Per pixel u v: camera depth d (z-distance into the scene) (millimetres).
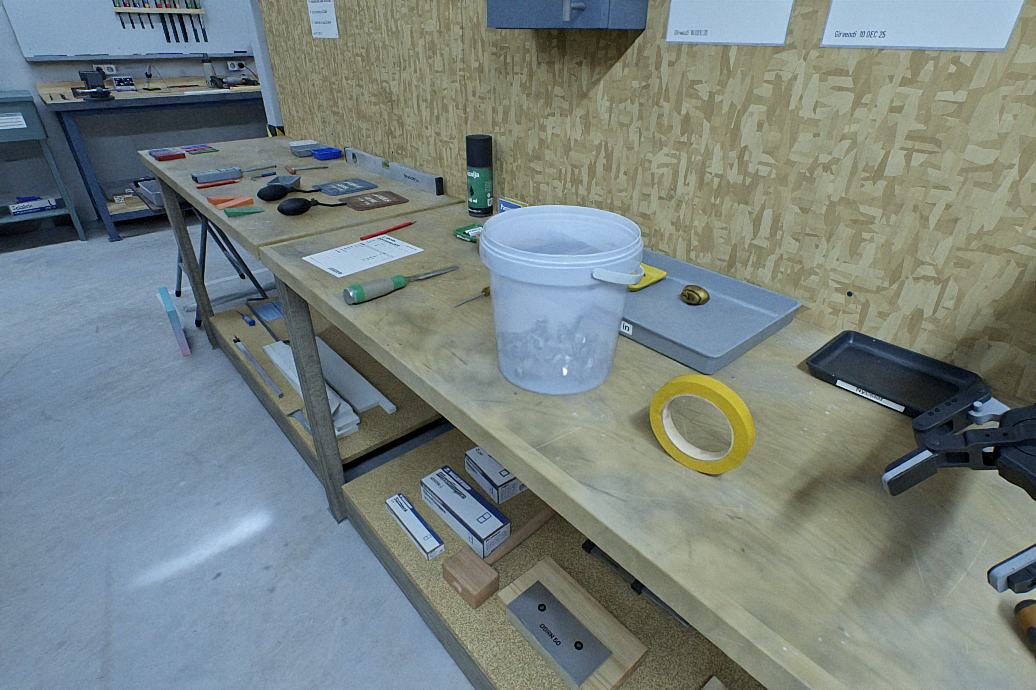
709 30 859
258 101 4015
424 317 900
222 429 2004
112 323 2717
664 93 955
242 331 2326
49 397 2171
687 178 975
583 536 1394
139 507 1677
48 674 1243
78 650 1291
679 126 954
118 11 3740
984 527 525
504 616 1203
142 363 2395
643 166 1038
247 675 1243
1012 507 547
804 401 702
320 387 1401
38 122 3364
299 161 1950
